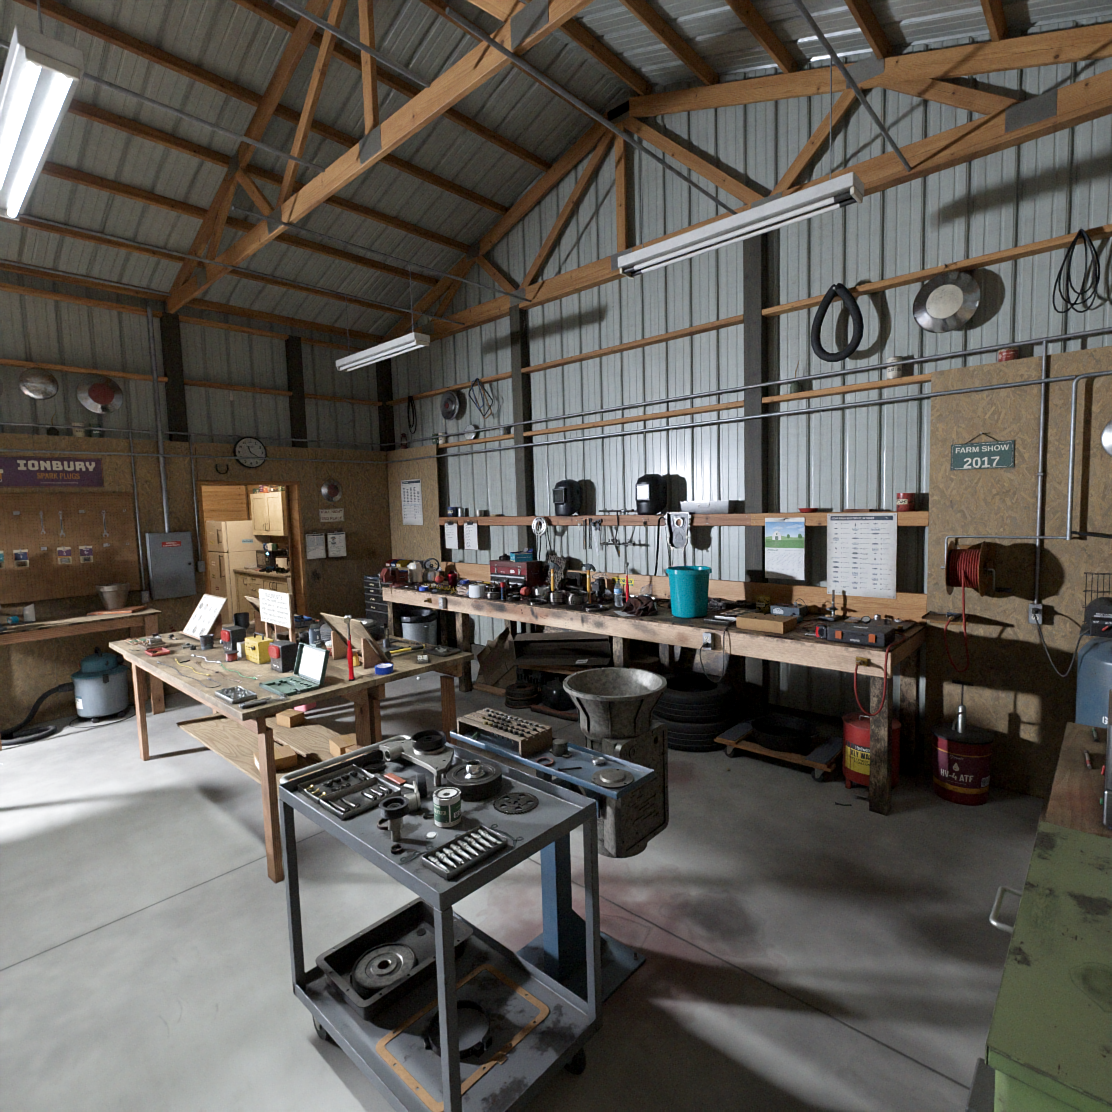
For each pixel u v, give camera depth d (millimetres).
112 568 5543
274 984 2251
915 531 3868
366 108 3380
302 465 6818
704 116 4586
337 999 1977
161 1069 1919
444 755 2105
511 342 6012
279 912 2655
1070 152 3240
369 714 3247
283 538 9310
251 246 4502
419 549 7279
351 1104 1788
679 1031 2000
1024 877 2740
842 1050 1913
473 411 6629
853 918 2508
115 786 3948
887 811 3306
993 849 2961
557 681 5178
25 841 3306
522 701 5211
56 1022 2111
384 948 2138
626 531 5407
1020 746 3477
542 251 5662
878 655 3222
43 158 2214
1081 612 3250
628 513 5208
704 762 4039
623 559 5431
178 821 3472
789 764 3970
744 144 4405
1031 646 3406
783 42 3941
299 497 6805
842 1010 2062
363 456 7362
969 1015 2027
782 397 4264
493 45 2547
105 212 4882
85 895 2817
